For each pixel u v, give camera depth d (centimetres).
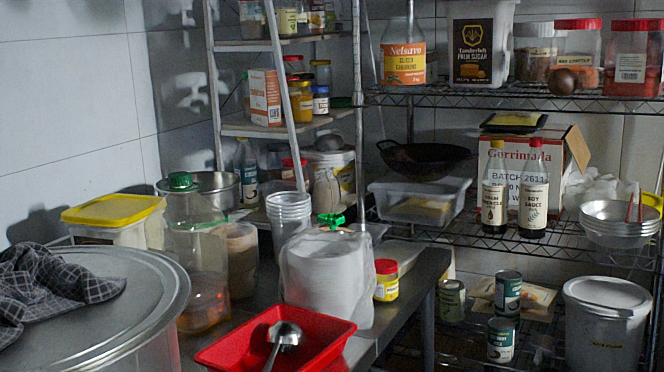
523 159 181.9
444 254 171.0
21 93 149.8
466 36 172.2
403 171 184.1
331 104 201.4
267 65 242.8
